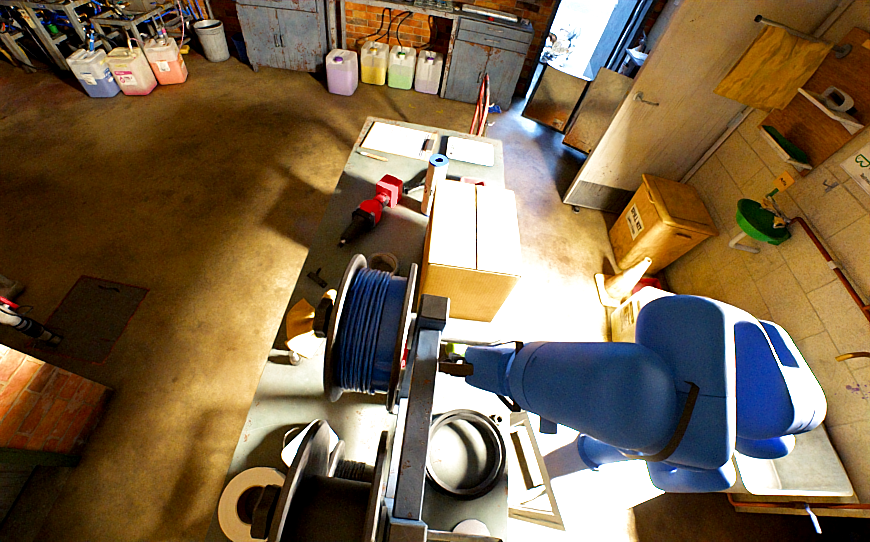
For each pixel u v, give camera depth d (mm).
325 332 502
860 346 1184
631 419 196
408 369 615
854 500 1096
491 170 1498
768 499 1408
